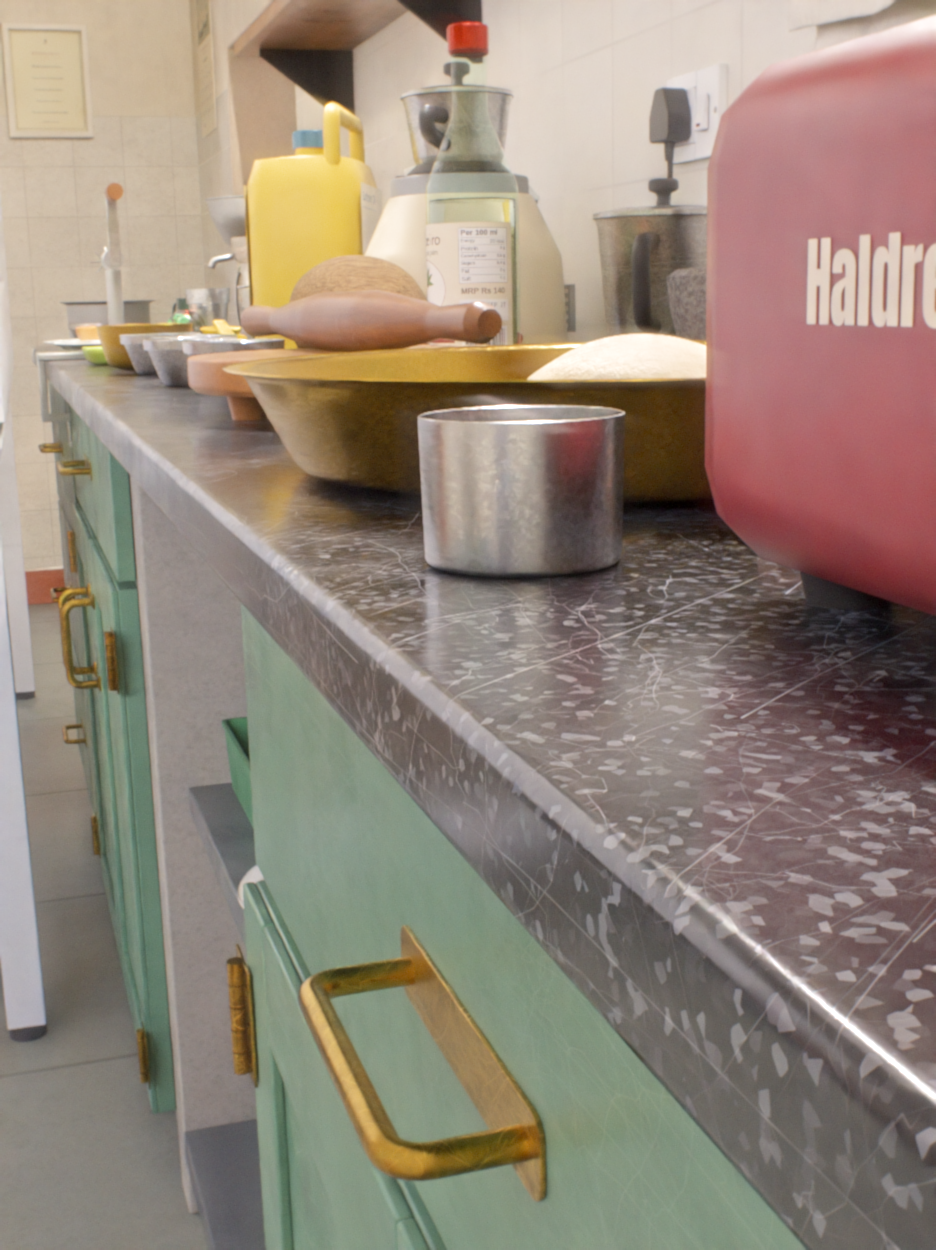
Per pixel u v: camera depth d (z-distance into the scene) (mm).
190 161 4650
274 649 612
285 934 659
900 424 278
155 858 1522
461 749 271
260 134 4064
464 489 399
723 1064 177
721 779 234
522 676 300
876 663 303
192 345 1210
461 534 403
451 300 1166
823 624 339
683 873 197
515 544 397
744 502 342
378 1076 491
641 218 1215
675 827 213
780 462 322
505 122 1390
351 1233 524
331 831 530
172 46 4566
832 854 202
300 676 562
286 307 1047
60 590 2556
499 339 1173
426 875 407
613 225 1235
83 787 2950
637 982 200
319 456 580
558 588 388
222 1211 1395
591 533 403
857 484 293
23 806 1870
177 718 1447
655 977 194
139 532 1402
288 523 510
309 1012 398
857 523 297
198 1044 1520
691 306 1097
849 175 286
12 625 3570
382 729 329
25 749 3211
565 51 1747
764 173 317
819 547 315
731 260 335
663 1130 263
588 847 215
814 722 263
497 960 351
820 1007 160
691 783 232
